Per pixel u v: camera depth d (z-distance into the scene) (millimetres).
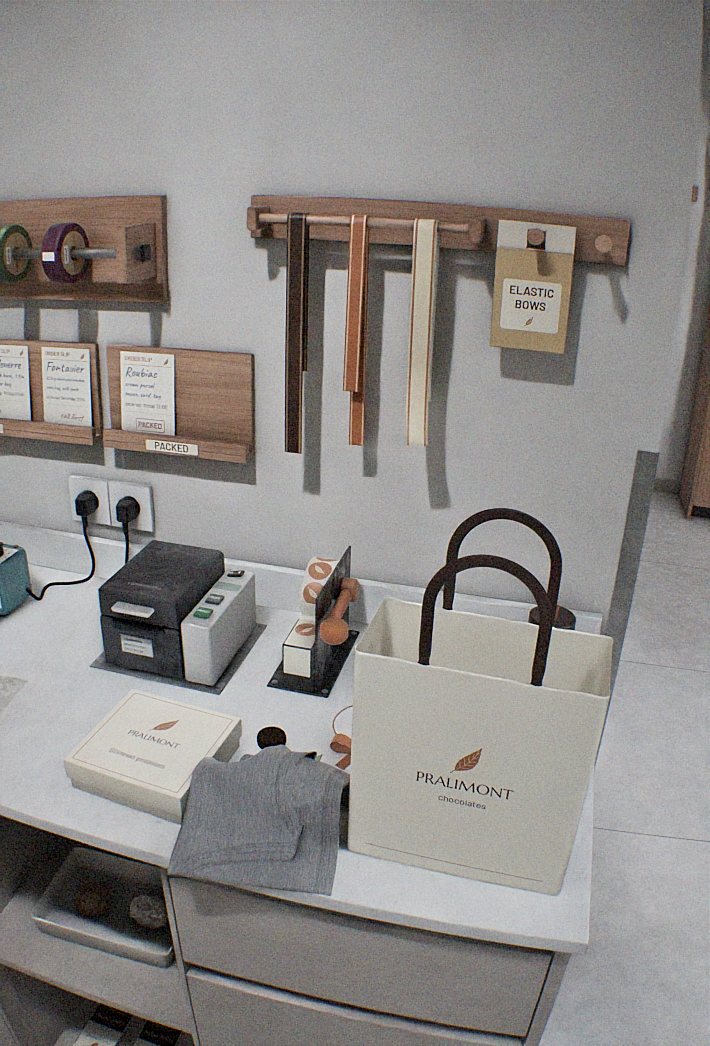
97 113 1098
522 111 970
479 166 1012
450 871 820
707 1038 1466
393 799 804
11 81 1104
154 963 1098
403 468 1203
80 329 1242
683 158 942
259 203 1083
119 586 1105
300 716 1071
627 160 962
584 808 920
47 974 1065
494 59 951
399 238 1059
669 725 2540
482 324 1094
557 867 778
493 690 720
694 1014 1531
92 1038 1348
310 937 850
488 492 1185
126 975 1085
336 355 1161
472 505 1199
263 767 855
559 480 1152
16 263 1142
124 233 1053
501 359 1106
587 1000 1594
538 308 1024
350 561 1218
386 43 974
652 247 998
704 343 4112
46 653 1170
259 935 871
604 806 2192
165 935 1162
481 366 1117
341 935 836
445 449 1176
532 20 919
